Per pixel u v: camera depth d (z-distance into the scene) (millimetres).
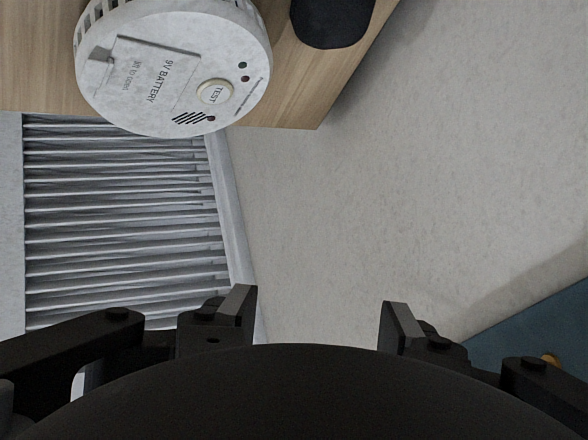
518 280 367
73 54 420
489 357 374
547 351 334
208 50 387
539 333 338
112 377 124
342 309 567
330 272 588
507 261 375
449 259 424
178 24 363
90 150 923
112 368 124
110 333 118
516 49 368
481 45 395
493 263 386
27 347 107
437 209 436
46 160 946
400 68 477
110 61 371
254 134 778
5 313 768
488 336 374
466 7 408
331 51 474
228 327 113
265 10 421
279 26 438
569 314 320
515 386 121
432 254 442
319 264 610
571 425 106
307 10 390
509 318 359
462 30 411
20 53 410
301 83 500
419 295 457
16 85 435
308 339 636
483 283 394
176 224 920
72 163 907
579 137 327
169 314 907
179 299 862
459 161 414
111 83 392
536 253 354
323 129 599
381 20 456
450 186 423
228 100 436
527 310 346
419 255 456
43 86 441
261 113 525
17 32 394
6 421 91
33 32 397
